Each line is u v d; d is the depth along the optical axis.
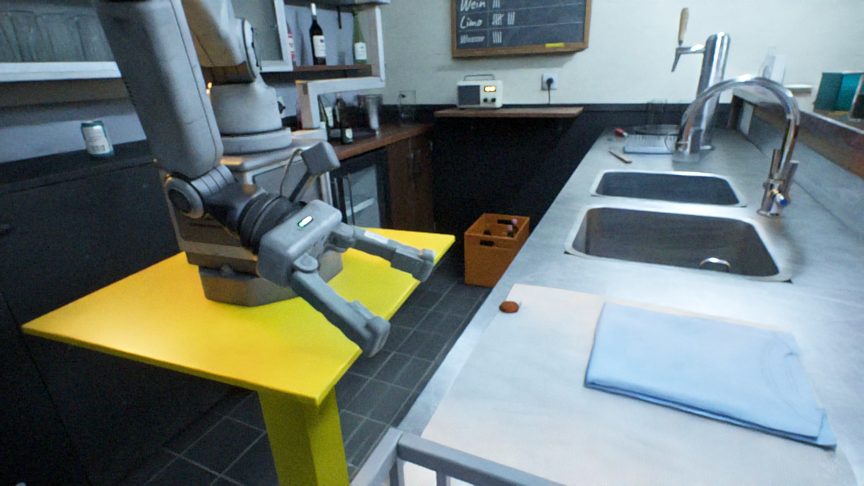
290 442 0.848
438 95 2.784
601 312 0.621
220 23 0.480
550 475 0.393
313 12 2.329
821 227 0.919
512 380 0.512
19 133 1.396
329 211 0.424
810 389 0.477
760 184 1.236
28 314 1.188
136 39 0.322
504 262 2.532
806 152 1.195
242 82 0.612
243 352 0.550
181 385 1.640
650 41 2.218
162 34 0.321
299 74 2.472
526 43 2.451
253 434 1.642
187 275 0.770
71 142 1.526
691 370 0.503
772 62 1.753
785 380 0.489
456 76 2.693
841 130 0.905
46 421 1.257
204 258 0.675
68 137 1.516
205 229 0.641
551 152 2.617
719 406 0.441
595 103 2.419
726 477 0.384
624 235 1.113
